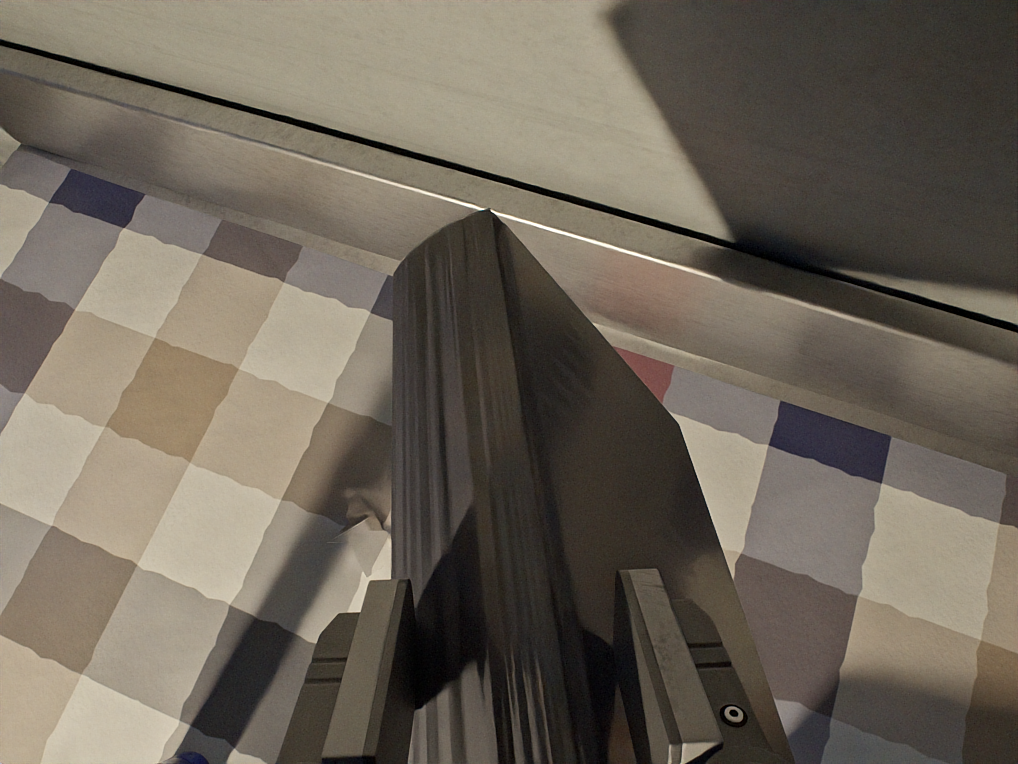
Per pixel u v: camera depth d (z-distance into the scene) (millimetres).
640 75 260
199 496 415
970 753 341
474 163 358
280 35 318
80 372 449
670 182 313
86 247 481
